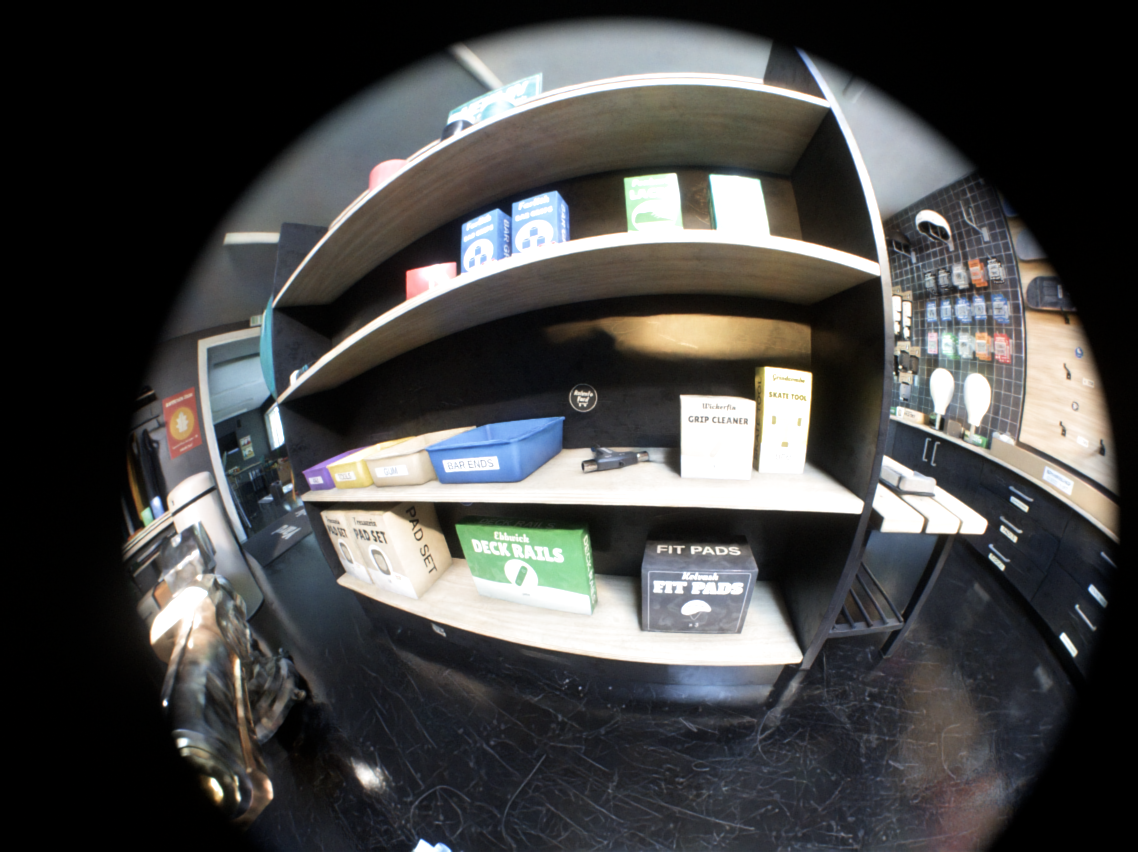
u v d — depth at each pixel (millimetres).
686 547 546
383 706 471
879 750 314
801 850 202
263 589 765
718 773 385
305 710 368
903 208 630
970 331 653
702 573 484
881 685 448
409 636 697
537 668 639
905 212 639
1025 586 359
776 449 404
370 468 477
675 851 258
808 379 351
